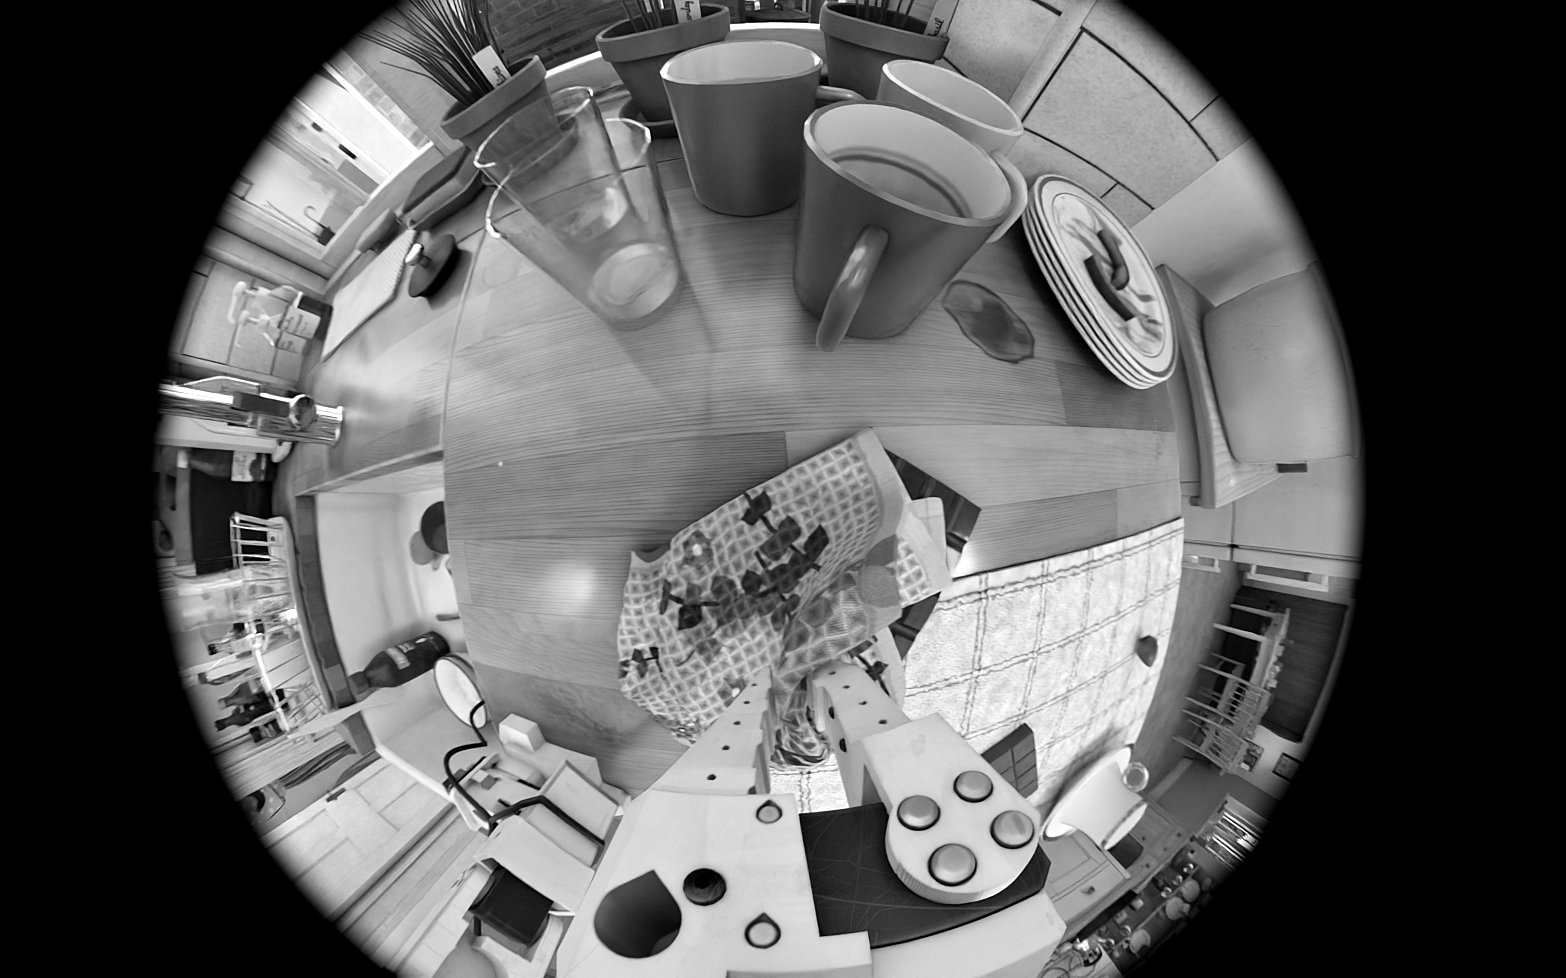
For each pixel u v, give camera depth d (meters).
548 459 0.166
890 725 0.058
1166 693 0.960
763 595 0.143
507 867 0.053
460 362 0.169
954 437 0.160
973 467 0.160
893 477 0.126
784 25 0.115
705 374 0.164
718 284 0.164
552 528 0.166
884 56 0.087
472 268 0.172
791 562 0.144
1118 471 0.156
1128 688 0.148
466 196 0.159
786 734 0.097
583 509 0.165
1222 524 0.379
